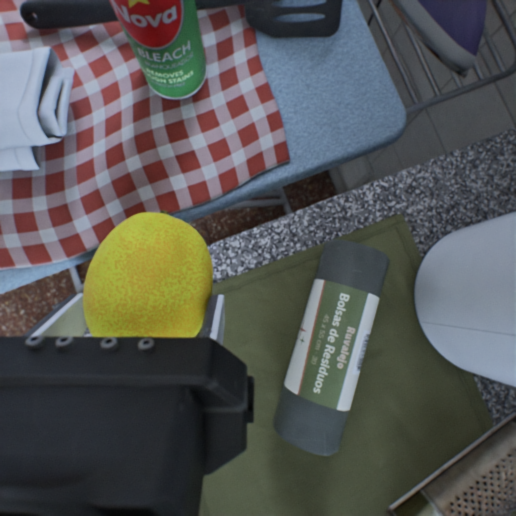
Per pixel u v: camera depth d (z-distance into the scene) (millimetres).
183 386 120
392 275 298
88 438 102
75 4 335
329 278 251
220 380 126
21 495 81
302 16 371
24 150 282
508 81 462
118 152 350
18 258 335
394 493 278
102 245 193
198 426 118
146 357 129
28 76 268
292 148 355
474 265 215
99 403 113
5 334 1158
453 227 304
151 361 128
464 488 262
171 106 356
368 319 246
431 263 269
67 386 119
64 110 289
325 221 303
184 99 357
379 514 276
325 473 279
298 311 293
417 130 681
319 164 355
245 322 291
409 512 266
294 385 245
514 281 180
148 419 108
